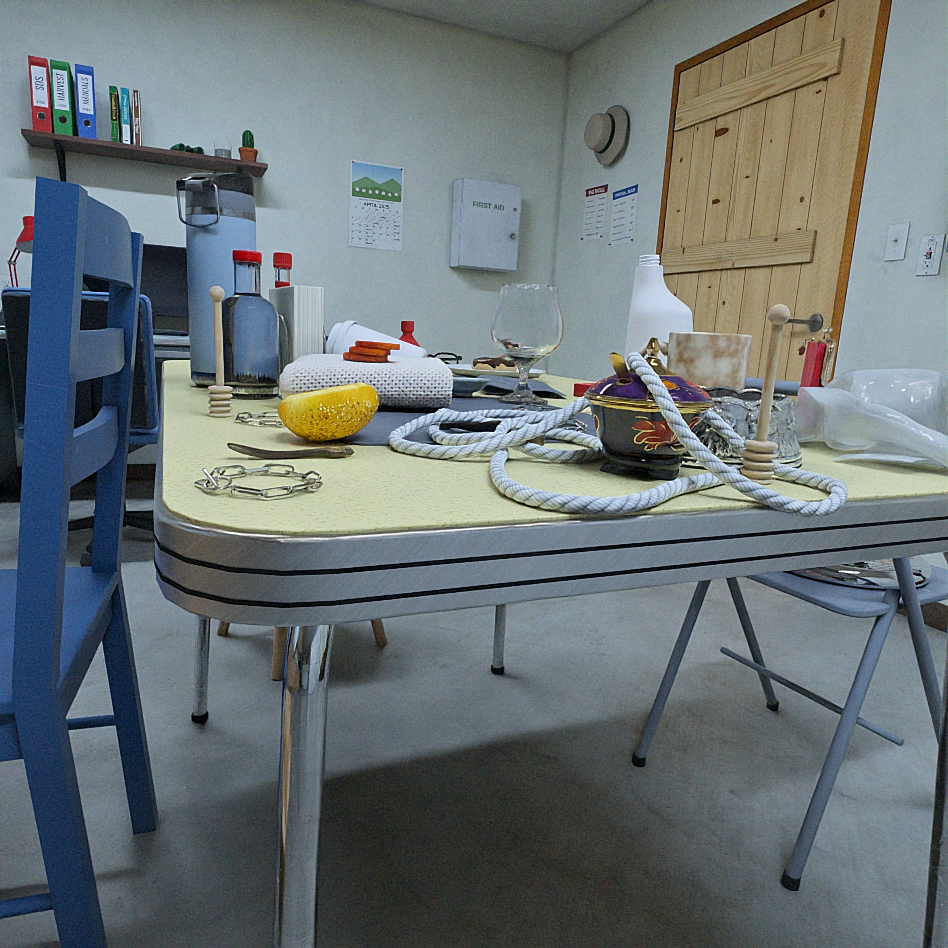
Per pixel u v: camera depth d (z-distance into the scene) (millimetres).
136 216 3340
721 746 1482
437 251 3962
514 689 1673
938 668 1912
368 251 3809
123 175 3285
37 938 942
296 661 411
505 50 3884
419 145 3802
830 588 1144
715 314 3034
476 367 1280
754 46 2791
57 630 706
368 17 3569
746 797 1319
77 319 662
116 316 978
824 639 2063
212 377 834
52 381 646
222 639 1850
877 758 1470
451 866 1109
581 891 1073
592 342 3913
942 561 2171
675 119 3204
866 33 2350
